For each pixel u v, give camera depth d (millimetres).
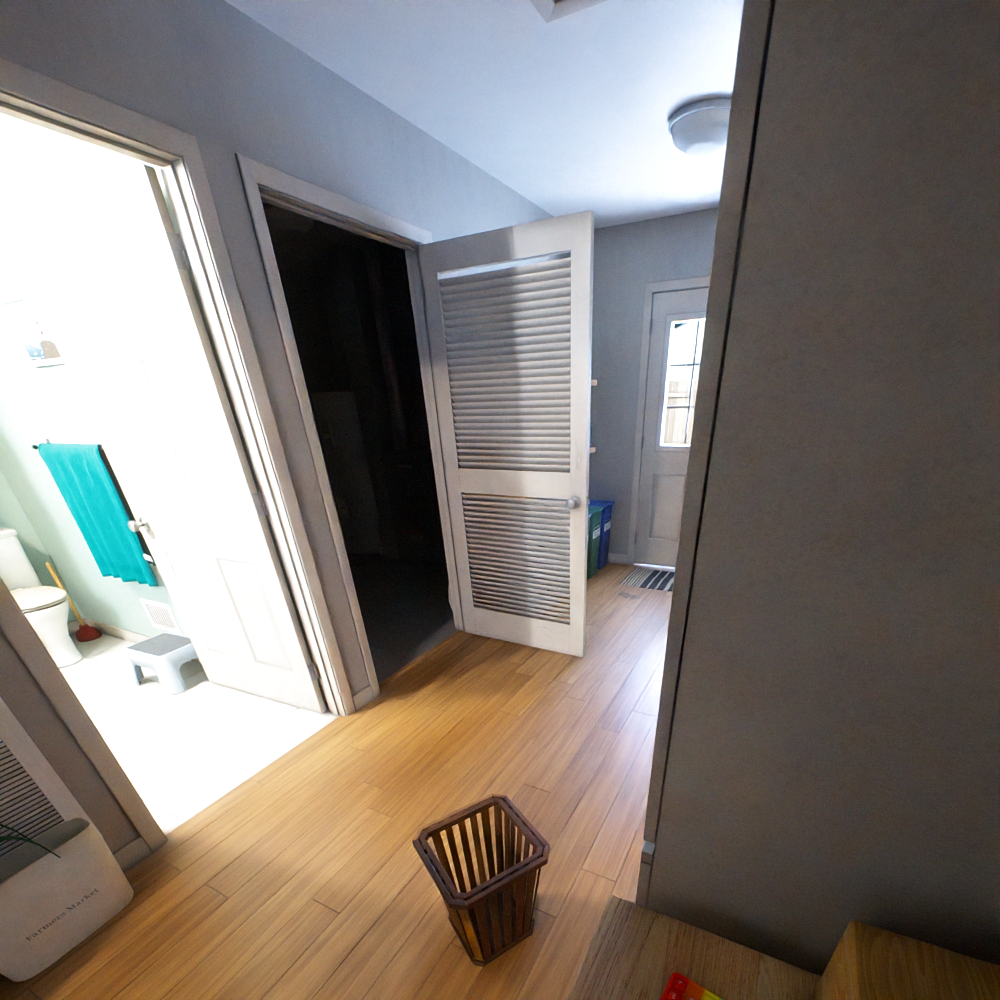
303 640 2312
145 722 2504
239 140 1556
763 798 591
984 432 354
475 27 1583
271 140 1638
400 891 1597
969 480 370
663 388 3800
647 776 2047
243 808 1948
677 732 600
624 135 2269
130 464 2165
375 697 2648
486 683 2755
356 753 2235
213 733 2403
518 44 1665
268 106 1609
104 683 2876
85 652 3255
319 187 1801
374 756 2212
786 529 441
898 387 363
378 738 2330
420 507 4460
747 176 346
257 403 1769
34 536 3239
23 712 1377
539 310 2173
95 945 1464
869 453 389
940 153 303
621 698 2580
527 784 2024
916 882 554
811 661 487
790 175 335
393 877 1645
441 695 2655
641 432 4023
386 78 1819
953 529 389
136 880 1663
